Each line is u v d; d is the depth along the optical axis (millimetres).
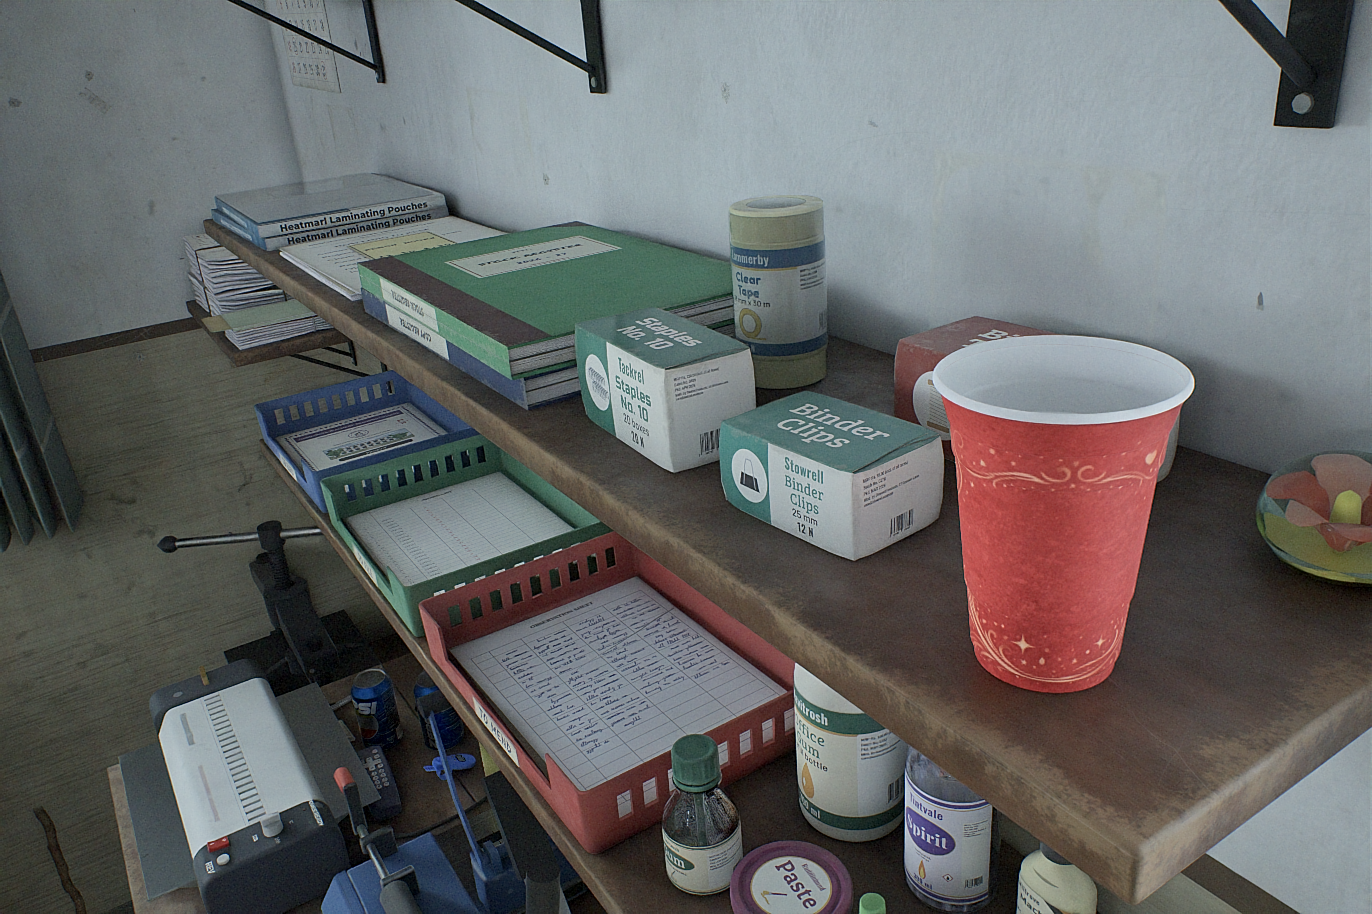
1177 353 529
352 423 1621
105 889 2217
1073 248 565
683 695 913
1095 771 325
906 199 661
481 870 1261
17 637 1979
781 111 741
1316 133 445
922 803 665
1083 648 350
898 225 673
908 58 627
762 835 770
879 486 447
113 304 1902
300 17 1708
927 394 540
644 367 547
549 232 965
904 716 370
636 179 938
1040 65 551
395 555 1205
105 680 2090
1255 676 361
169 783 1507
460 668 993
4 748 2025
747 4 741
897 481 454
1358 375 458
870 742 717
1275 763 326
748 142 784
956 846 664
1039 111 559
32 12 1713
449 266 865
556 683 944
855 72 668
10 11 1698
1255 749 328
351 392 2150
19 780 2058
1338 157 441
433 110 1318
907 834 695
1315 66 432
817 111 709
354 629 2161
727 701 900
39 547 1954
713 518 504
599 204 1011
